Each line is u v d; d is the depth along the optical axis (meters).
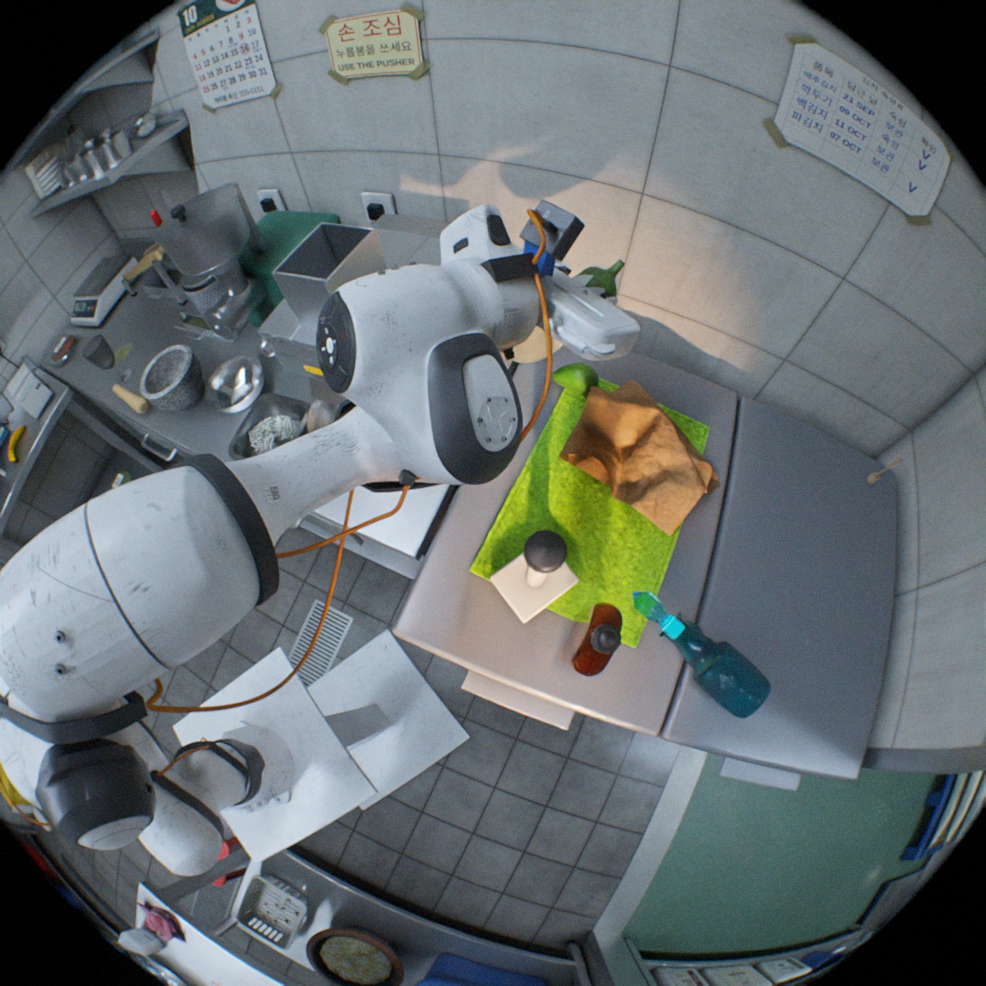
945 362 0.524
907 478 0.702
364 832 1.267
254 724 0.708
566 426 0.778
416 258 0.672
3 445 0.983
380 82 0.557
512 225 0.796
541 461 0.753
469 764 1.372
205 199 0.613
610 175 0.613
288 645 1.545
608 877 1.173
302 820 0.636
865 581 0.644
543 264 0.353
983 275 0.317
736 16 0.251
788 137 0.396
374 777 1.343
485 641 0.644
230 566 0.204
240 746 0.582
